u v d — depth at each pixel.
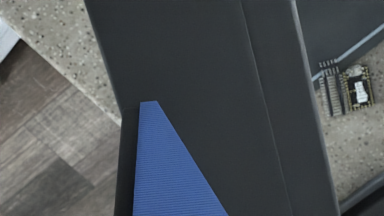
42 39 0.658
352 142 0.701
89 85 0.676
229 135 0.283
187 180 0.093
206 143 0.284
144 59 0.271
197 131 0.282
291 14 0.264
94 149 1.790
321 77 0.672
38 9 0.647
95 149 1.790
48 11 0.648
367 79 0.672
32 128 1.767
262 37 0.267
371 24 0.651
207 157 0.286
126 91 0.276
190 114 0.279
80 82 0.675
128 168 0.097
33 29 0.654
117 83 0.274
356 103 0.682
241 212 0.296
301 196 0.293
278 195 0.293
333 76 0.671
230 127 0.281
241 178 0.290
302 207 0.295
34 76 1.713
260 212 0.296
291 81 0.274
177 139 0.099
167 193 0.091
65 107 1.745
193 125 0.281
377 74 0.673
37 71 1.708
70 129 1.768
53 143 1.783
